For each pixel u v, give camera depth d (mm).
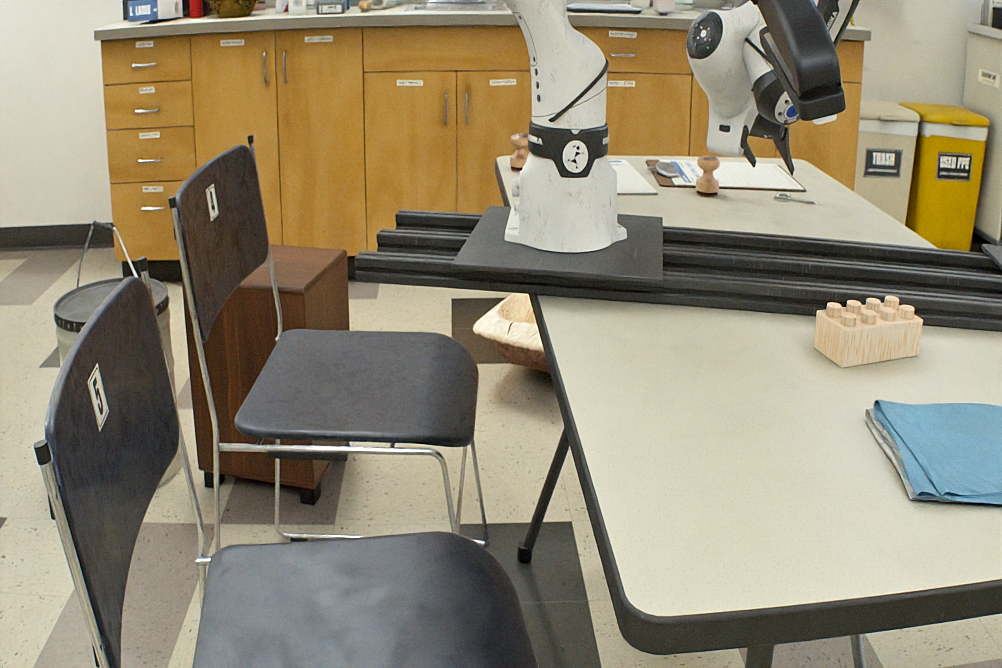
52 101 4220
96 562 885
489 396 2992
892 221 1690
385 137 3764
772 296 1246
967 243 4206
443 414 1757
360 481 2521
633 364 1100
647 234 1426
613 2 1304
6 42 4130
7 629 1895
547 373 3149
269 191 3798
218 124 3714
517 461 2626
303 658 1145
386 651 1159
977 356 1122
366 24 3609
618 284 1281
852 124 3829
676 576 733
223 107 3697
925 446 892
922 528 782
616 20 3648
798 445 922
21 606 1971
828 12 1291
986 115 4132
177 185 3770
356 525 2331
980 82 4171
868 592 705
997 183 4058
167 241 3830
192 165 3752
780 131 1580
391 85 3710
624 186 1853
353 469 2577
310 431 1668
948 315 1209
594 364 1100
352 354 1987
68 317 2315
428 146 3782
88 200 4357
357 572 1304
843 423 964
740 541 775
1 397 2924
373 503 2424
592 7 3696
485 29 3670
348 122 3741
